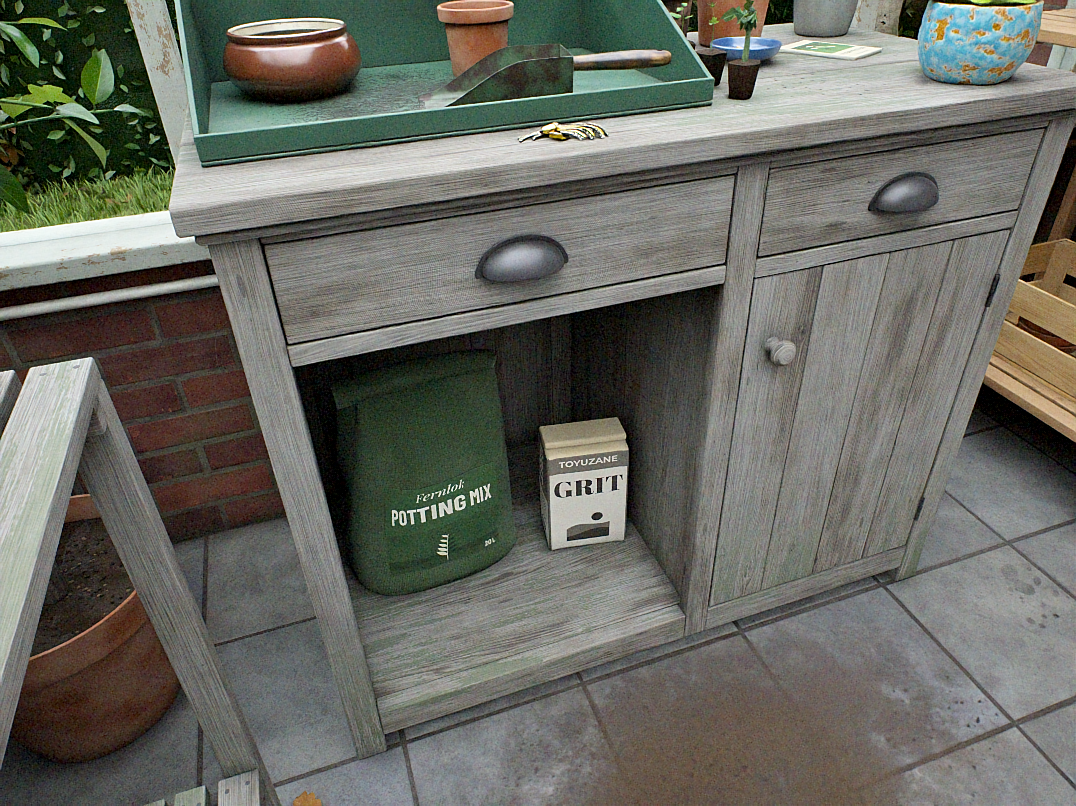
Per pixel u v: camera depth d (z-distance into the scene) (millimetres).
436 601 1280
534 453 1607
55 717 1060
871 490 1231
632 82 964
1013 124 914
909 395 1136
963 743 1145
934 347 1096
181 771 1142
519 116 807
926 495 1288
